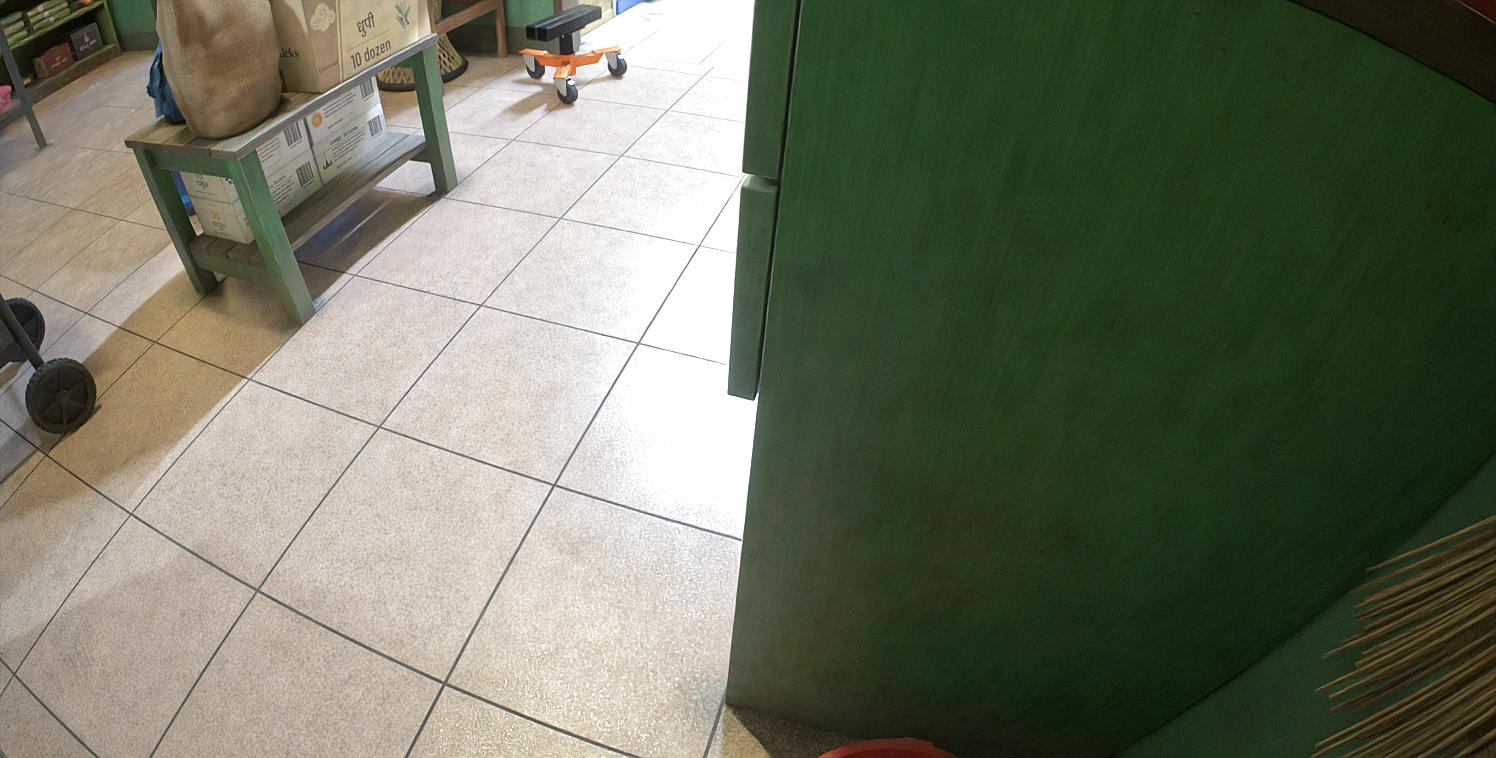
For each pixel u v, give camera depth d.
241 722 0.684
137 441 0.964
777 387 0.400
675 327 1.286
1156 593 0.442
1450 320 0.243
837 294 0.344
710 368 1.216
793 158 0.299
